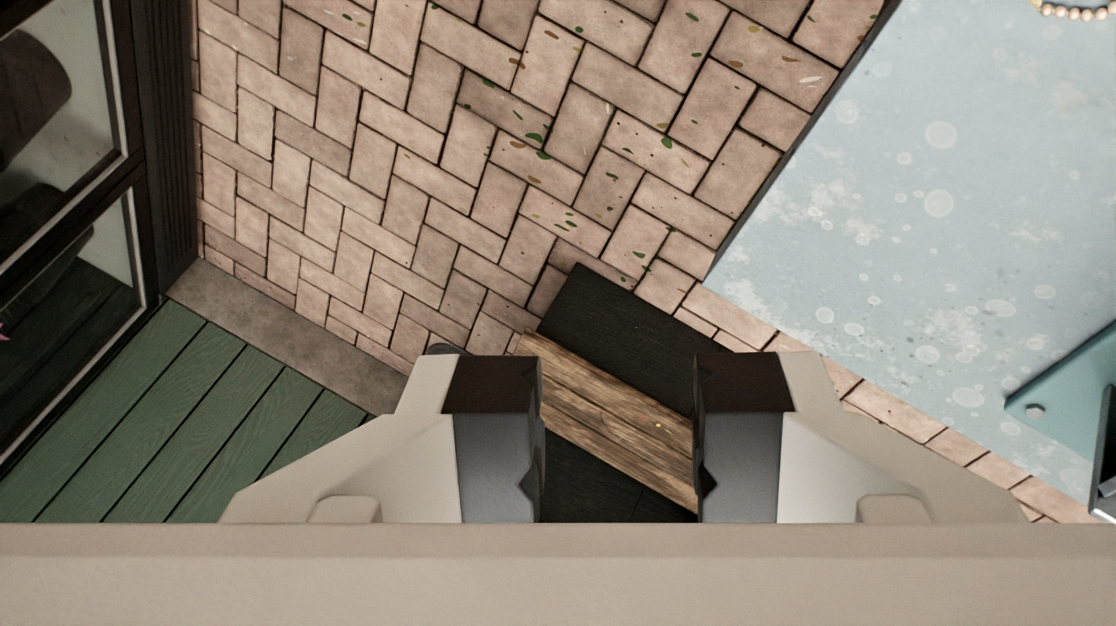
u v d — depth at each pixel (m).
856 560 0.067
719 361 0.116
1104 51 0.545
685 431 2.130
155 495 2.625
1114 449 0.662
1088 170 0.599
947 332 0.738
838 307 0.767
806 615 0.062
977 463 2.213
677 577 0.066
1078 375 0.699
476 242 2.401
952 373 0.766
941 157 0.635
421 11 1.953
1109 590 0.064
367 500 0.089
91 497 2.577
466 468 0.109
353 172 2.407
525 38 1.893
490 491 0.110
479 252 2.424
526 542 0.071
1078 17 0.533
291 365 2.924
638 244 2.167
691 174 1.960
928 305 0.727
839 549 0.069
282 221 2.698
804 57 1.670
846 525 0.072
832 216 0.706
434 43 1.997
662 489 2.340
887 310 0.748
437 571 0.067
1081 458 0.773
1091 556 0.067
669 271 2.188
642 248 2.171
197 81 2.410
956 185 0.645
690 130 1.884
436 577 0.067
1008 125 0.600
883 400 2.195
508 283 2.464
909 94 0.612
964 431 0.807
